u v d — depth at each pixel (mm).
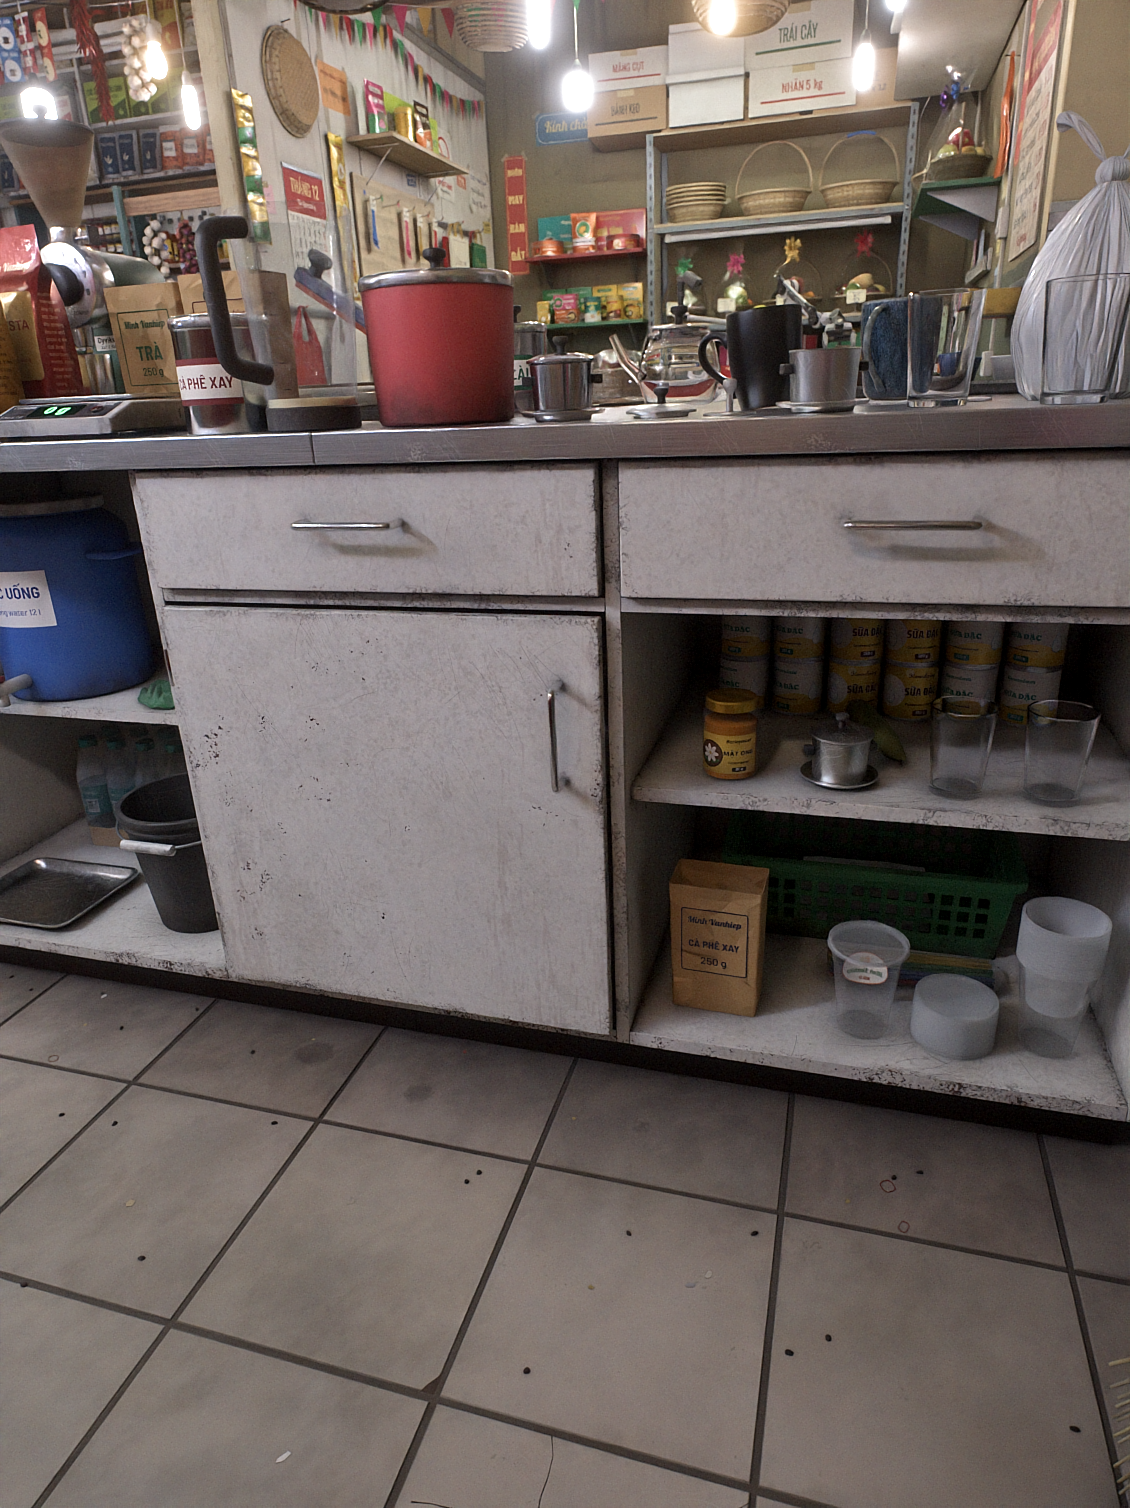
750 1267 1011
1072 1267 996
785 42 4552
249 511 1106
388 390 1035
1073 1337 922
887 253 5091
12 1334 974
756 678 1355
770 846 1681
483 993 1258
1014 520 876
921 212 4344
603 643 1392
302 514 1087
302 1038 1407
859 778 1104
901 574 922
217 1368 931
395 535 1063
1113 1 2452
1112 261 886
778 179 5115
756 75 4632
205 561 1148
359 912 1270
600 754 1082
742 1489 810
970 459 869
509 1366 920
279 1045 1394
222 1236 1078
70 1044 1416
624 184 5339
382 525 1023
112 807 1791
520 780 1125
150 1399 904
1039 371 945
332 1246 1059
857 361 905
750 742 1125
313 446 1036
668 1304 975
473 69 5353
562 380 971
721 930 1214
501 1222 1080
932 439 858
